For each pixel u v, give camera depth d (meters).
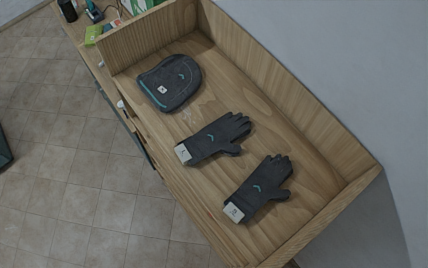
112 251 2.219
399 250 0.909
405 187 0.736
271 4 0.787
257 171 0.946
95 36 1.949
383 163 0.767
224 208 0.889
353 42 0.630
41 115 2.718
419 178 0.673
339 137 0.864
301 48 0.796
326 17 0.654
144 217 2.348
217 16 1.048
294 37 0.793
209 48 1.185
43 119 2.699
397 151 0.696
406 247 0.865
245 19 0.935
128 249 2.233
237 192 0.916
